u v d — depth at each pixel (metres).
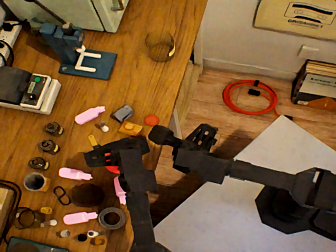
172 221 1.385
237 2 1.682
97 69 1.442
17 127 1.416
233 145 2.270
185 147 1.010
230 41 2.048
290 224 1.350
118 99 1.421
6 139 1.406
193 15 1.494
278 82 2.354
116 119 1.402
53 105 1.430
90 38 1.493
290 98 2.324
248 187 1.401
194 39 1.469
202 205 1.393
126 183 1.009
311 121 2.281
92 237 1.300
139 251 0.981
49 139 1.397
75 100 1.430
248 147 1.438
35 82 1.367
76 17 1.404
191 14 1.496
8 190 1.313
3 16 1.516
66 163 1.371
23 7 1.395
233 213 1.380
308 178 0.958
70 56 1.393
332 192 0.945
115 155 1.003
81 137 1.392
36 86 1.364
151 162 1.355
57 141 1.393
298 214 1.207
